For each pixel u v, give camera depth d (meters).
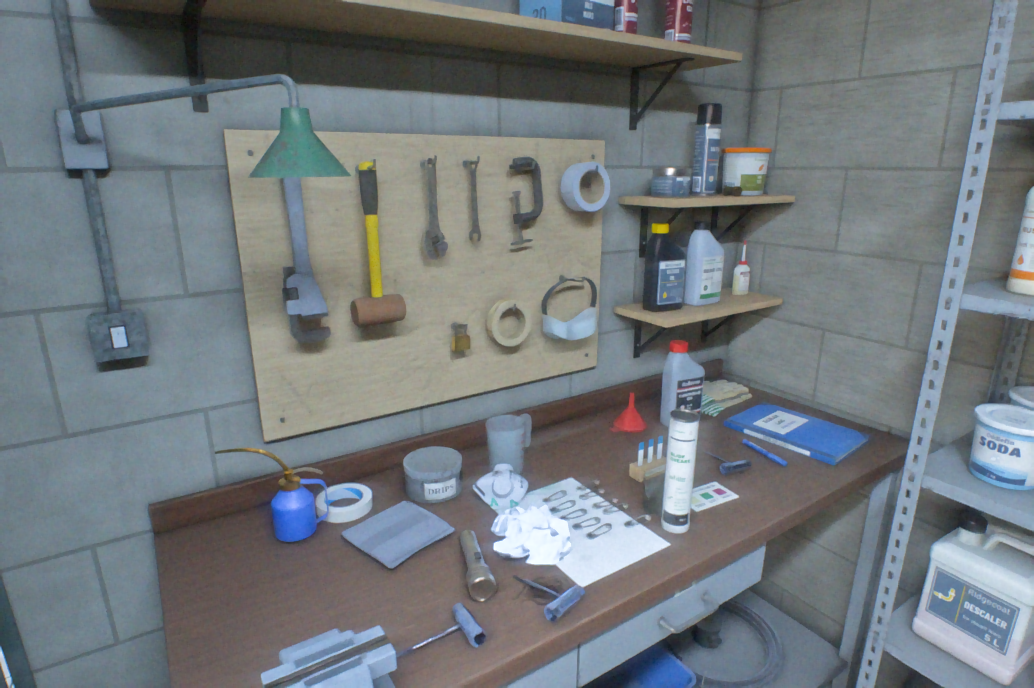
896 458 1.423
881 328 1.564
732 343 1.979
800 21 1.612
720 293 1.695
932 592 1.217
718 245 1.637
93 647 1.121
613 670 1.665
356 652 0.688
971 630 1.160
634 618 1.022
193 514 1.149
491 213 1.356
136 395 1.064
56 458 1.017
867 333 1.597
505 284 1.423
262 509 1.208
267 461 1.226
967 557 1.155
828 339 1.694
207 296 1.091
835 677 1.728
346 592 0.969
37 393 0.980
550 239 1.464
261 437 1.208
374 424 1.342
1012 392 1.207
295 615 0.918
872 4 1.453
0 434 0.964
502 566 1.035
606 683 1.622
